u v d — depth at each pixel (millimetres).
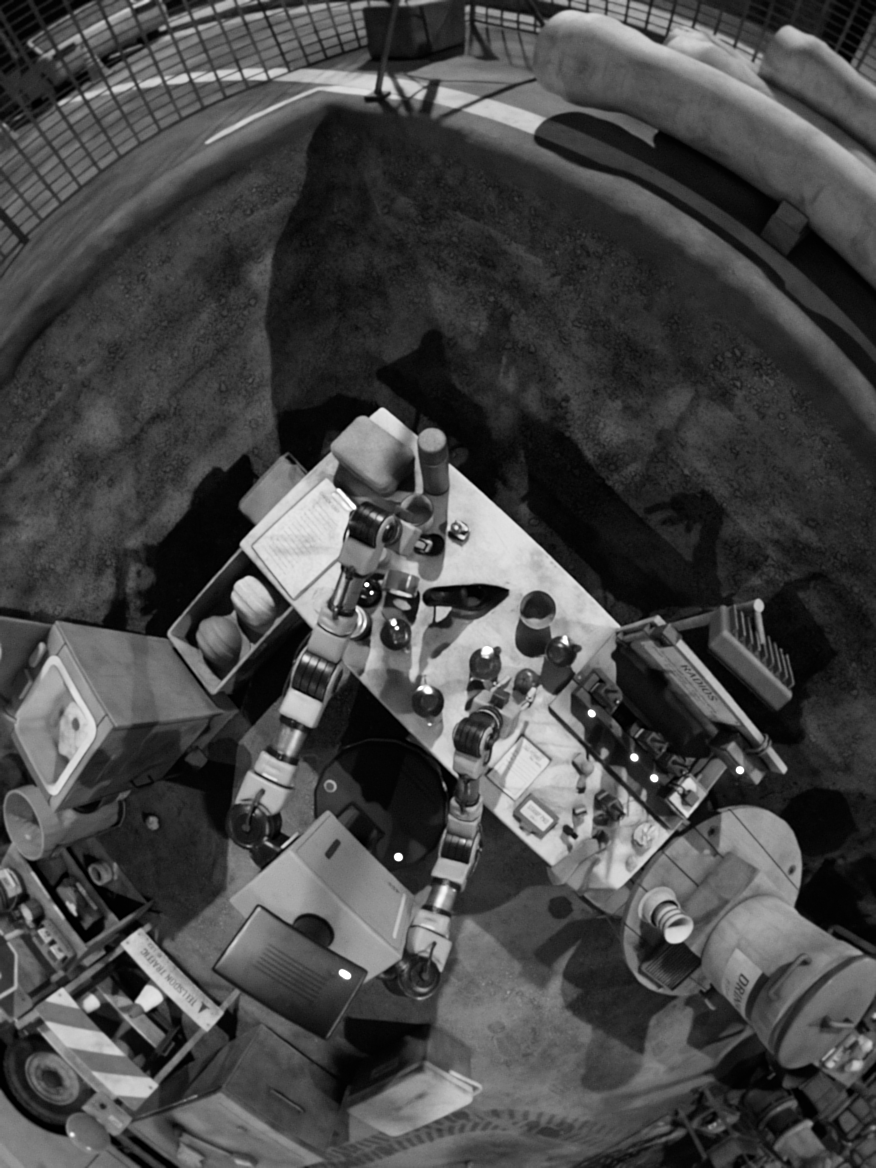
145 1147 1499
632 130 805
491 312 1424
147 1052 1700
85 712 1085
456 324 1544
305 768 1931
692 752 1144
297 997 471
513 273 1229
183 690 1629
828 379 693
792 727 1513
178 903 1858
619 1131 1511
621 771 1149
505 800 1172
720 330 841
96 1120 642
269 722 1963
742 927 855
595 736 1165
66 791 1062
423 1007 1747
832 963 547
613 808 1029
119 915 1783
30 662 1084
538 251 1058
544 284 1154
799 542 1123
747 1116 1380
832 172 410
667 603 1707
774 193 589
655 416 1227
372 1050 1711
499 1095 1631
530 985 1742
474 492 1282
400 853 1619
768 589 1356
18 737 1086
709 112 496
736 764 945
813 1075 1183
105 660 1280
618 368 1193
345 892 739
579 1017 1696
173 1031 1644
